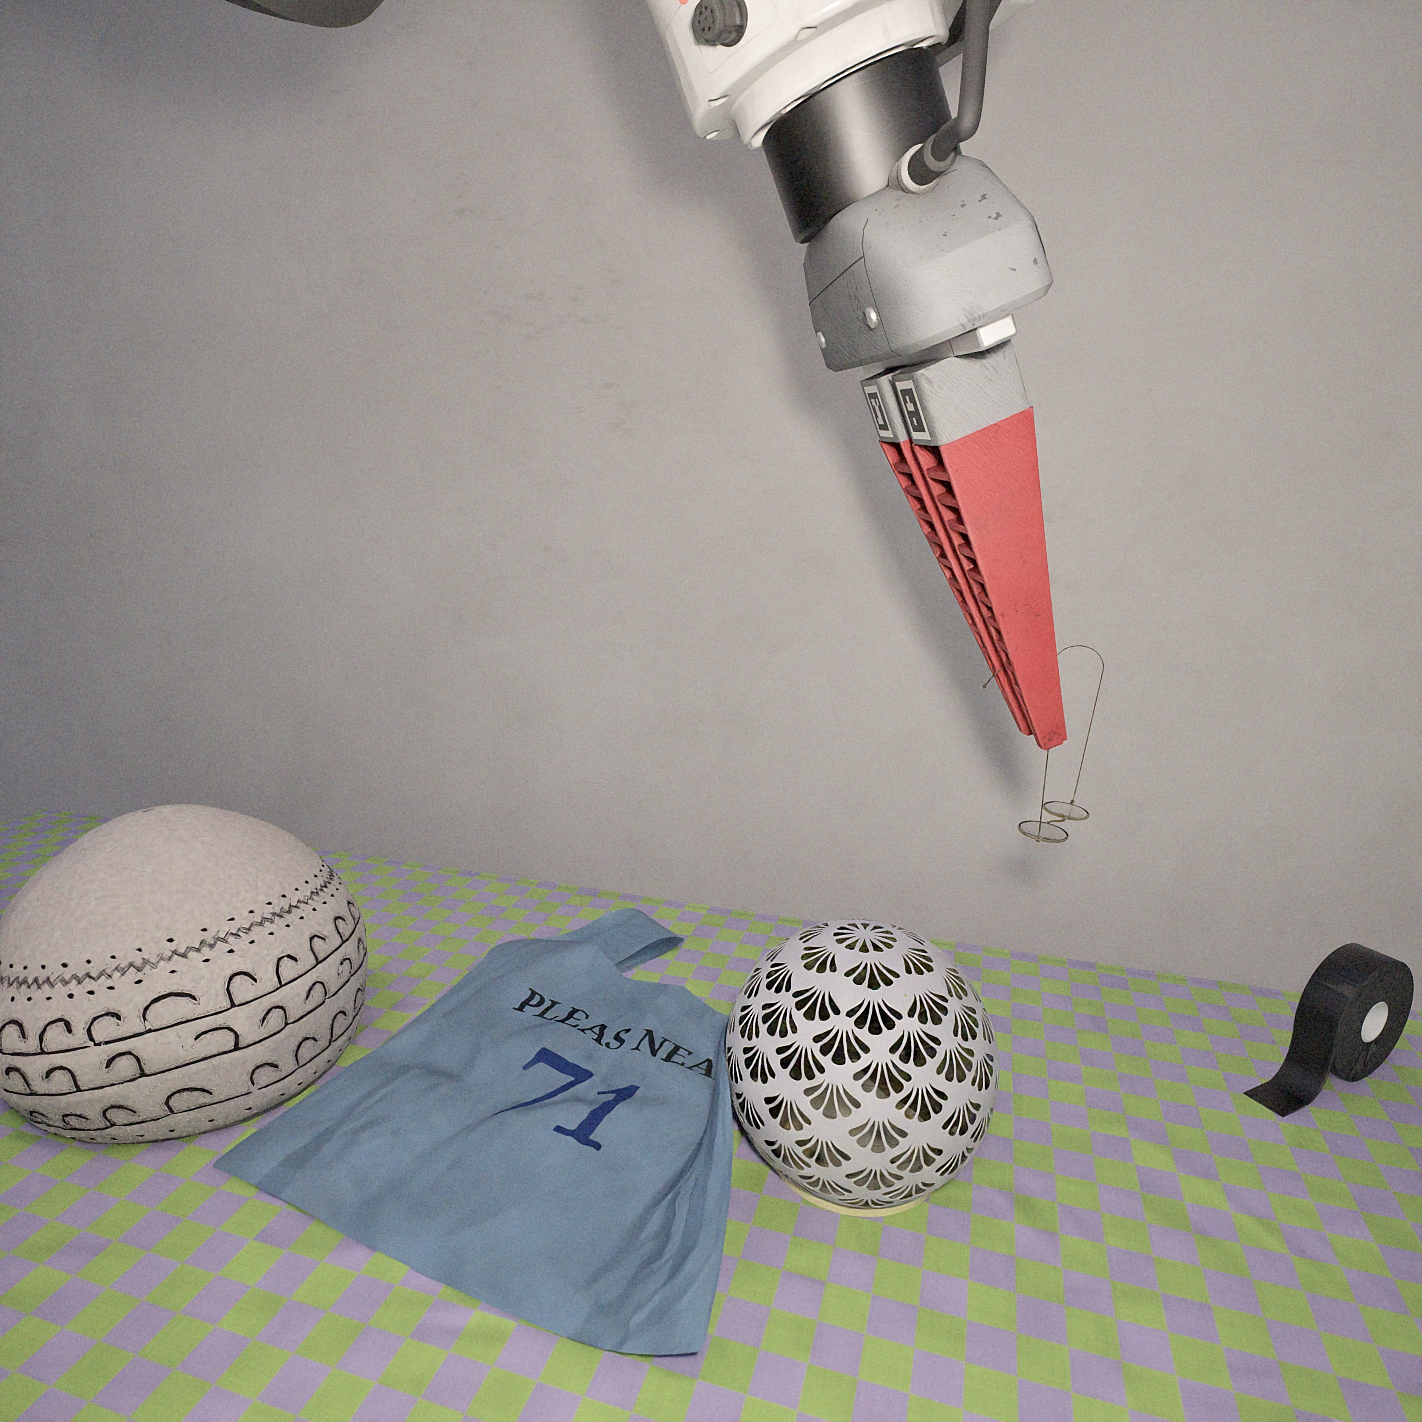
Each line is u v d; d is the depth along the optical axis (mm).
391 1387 378
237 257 922
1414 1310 415
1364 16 607
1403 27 602
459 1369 386
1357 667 698
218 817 582
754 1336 401
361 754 1026
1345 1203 477
